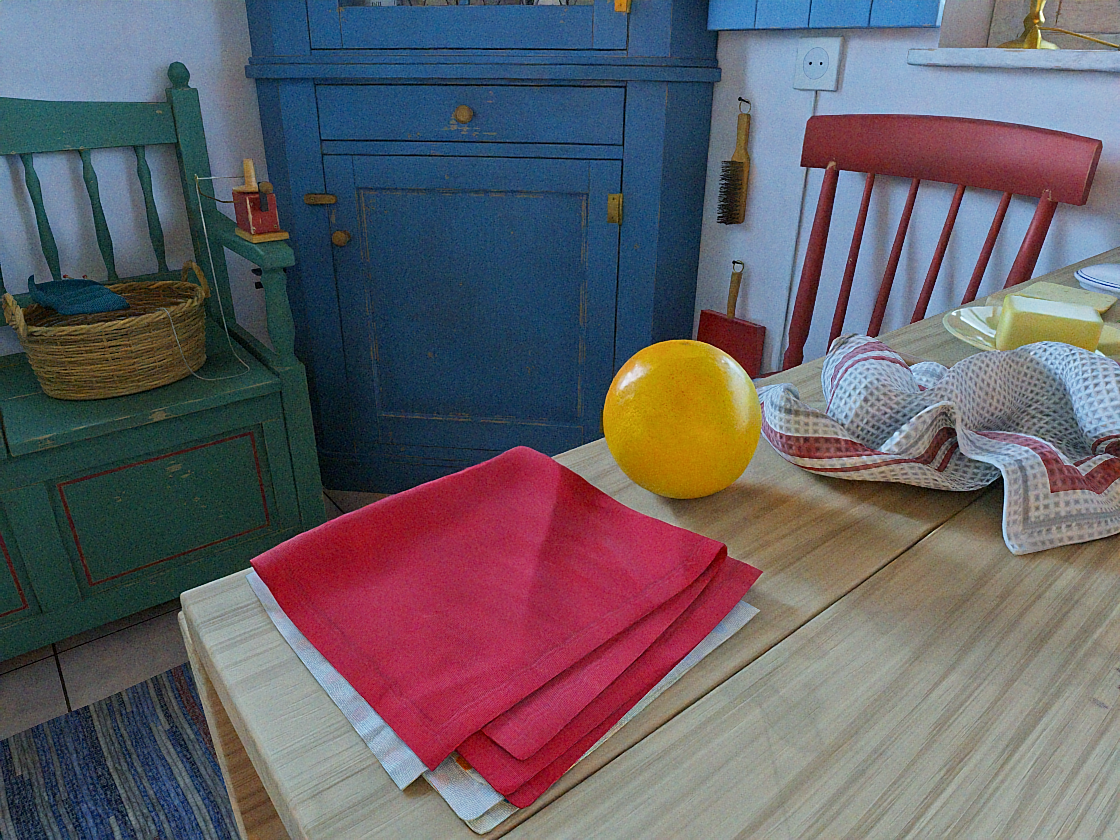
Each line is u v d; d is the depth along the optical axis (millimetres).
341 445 1748
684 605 280
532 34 1333
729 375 329
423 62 1364
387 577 292
